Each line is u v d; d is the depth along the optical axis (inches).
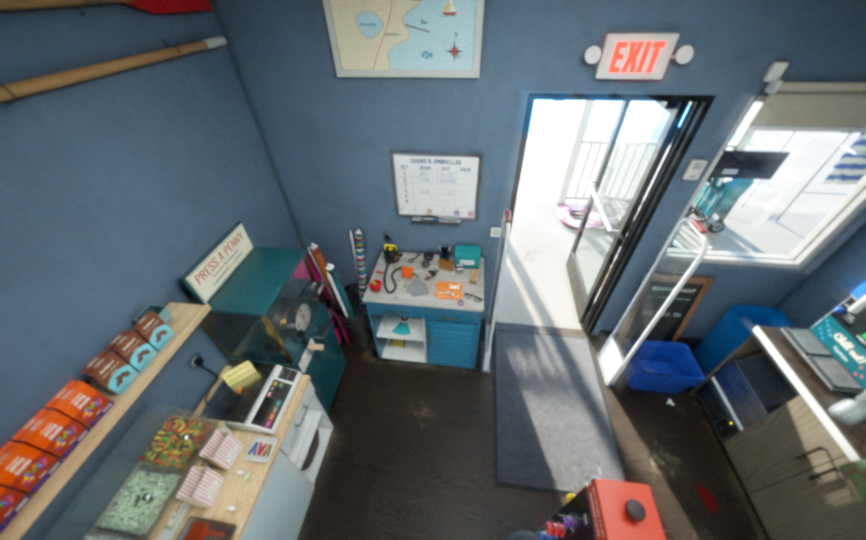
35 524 43.71
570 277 140.14
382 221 97.66
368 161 85.01
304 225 102.81
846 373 67.88
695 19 57.98
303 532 79.11
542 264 150.47
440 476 87.37
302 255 75.53
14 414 40.85
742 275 93.62
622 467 87.88
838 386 65.28
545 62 65.27
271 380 69.65
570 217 175.48
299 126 81.07
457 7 60.68
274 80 74.47
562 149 264.26
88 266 47.69
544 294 136.31
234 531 52.96
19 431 37.72
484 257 101.89
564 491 84.06
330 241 105.97
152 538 49.28
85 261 47.27
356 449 92.85
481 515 80.85
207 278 64.18
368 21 63.96
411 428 96.86
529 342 118.28
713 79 63.51
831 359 70.07
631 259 94.98
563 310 129.60
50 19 41.56
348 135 80.97
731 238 161.96
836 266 84.51
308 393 75.21
